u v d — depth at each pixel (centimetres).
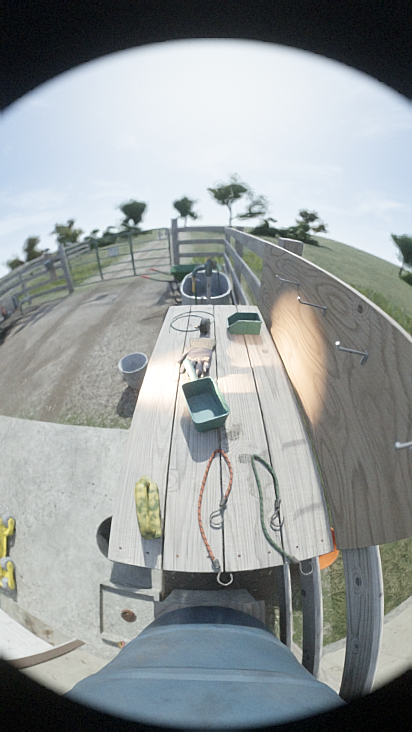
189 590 72.5
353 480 33.2
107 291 400.9
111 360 214.5
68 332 270.5
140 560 32.2
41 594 45.1
